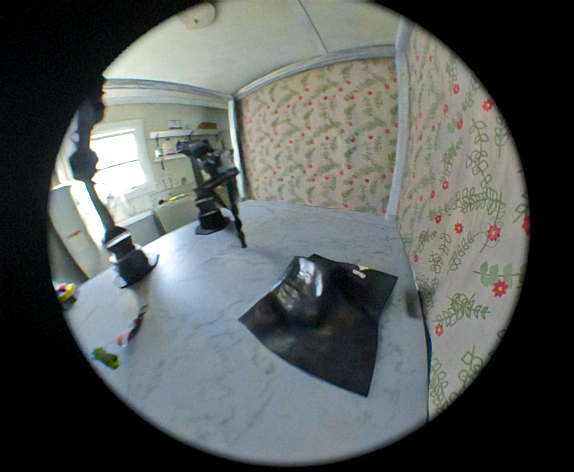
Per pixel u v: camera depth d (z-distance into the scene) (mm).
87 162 144
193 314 222
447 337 95
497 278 51
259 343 181
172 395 79
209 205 562
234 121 745
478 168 89
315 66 393
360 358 133
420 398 58
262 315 218
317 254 365
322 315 205
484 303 59
